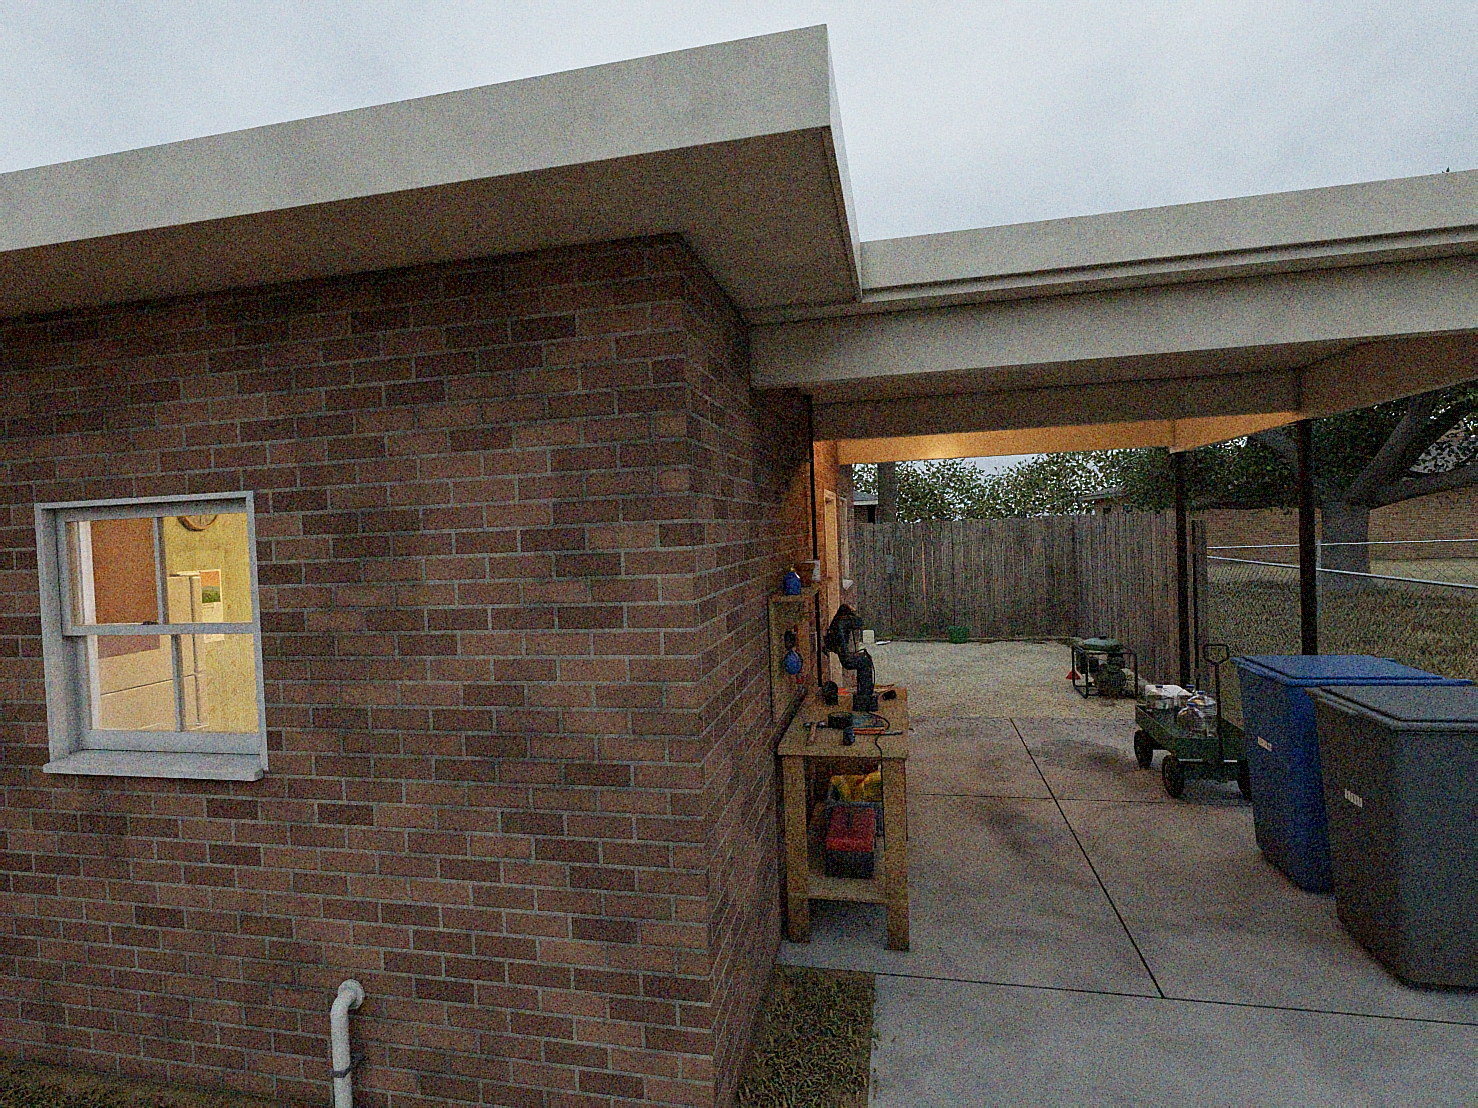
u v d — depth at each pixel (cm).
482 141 168.4
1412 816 270.1
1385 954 286.3
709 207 192.1
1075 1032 261.2
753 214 197.5
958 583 1140.1
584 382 214.1
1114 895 353.9
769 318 288.9
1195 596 664.4
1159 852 396.8
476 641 224.0
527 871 222.8
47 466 256.4
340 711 234.8
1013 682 821.7
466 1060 229.2
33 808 262.6
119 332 248.2
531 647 220.3
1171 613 710.0
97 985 259.0
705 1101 213.3
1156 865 382.4
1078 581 1085.8
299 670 237.5
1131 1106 227.6
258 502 238.8
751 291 261.5
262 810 242.2
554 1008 222.4
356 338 229.4
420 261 221.3
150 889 252.8
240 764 245.2
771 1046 259.4
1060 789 494.1
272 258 214.5
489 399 220.6
